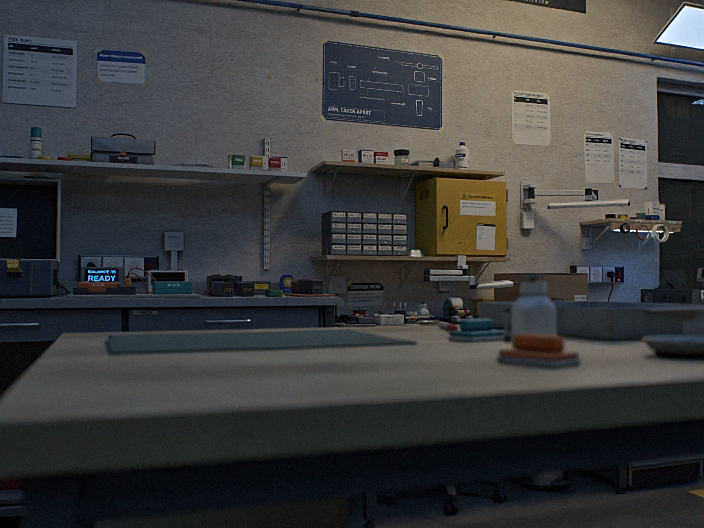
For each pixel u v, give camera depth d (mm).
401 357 915
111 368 793
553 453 685
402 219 3365
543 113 3891
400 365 828
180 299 2517
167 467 560
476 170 3490
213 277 2937
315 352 980
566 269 3924
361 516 2833
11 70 2971
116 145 2916
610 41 4063
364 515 2710
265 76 3357
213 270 3256
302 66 3421
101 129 3098
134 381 690
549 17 3920
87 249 3069
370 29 3547
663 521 2747
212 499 572
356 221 3307
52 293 2503
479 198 3454
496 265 3770
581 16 3996
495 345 1086
